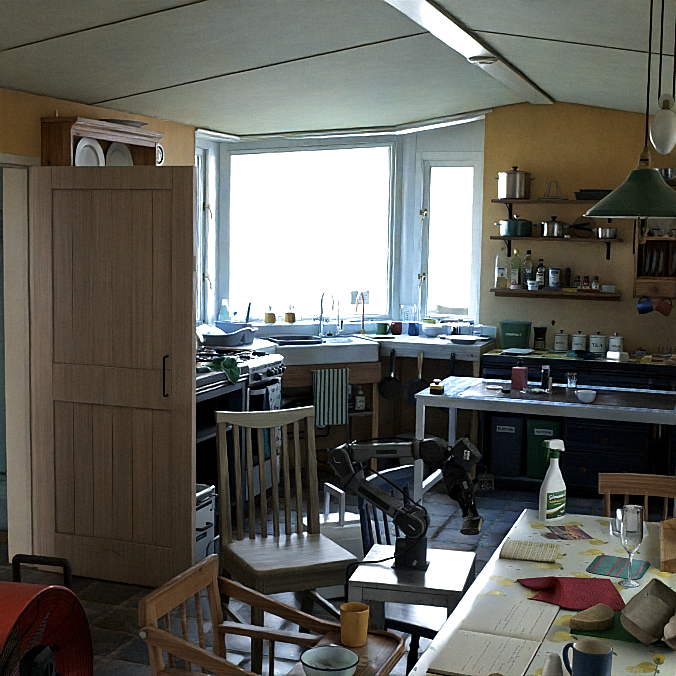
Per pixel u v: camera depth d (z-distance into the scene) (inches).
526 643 94.75
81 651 121.39
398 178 303.50
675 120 103.10
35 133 196.30
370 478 138.99
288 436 293.88
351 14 167.89
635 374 259.87
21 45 159.59
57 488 200.65
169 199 186.96
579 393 227.33
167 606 93.19
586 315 285.33
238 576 155.40
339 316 300.55
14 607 104.71
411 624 132.73
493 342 291.01
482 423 274.30
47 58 169.75
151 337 190.73
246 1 152.49
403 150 303.08
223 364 224.72
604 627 98.43
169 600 93.49
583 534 130.59
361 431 303.60
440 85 243.05
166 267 188.40
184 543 191.87
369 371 282.16
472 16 170.40
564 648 87.39
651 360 266.07
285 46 184.05
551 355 272.87
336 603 189.65
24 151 193.49
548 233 278.84
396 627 133.71
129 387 192.73
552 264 287.15
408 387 280.68
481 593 108.87
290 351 271.54
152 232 188.85
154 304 189.90
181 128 249.39
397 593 112.01
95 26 154.82
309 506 167.87
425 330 294.18
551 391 244.64
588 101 269.54
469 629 98.30
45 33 154.81
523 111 285.96
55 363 197.75
